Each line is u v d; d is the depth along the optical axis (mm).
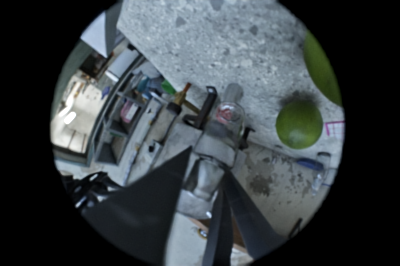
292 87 88
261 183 342
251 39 69
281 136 100
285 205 245
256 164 386
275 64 79
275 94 118
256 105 170
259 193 327
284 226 196
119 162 875
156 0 51
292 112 82
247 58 94
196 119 197
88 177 121
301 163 270
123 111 1014
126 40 1071
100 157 765
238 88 145
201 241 313
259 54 80
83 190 85
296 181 265
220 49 100
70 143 1757
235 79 139
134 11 65
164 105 864
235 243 158
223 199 51
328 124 77
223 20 63
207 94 229
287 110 90
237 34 72
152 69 664
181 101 204
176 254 299
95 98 3075
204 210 150
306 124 66
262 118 199
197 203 147
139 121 978
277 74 88
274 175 329
